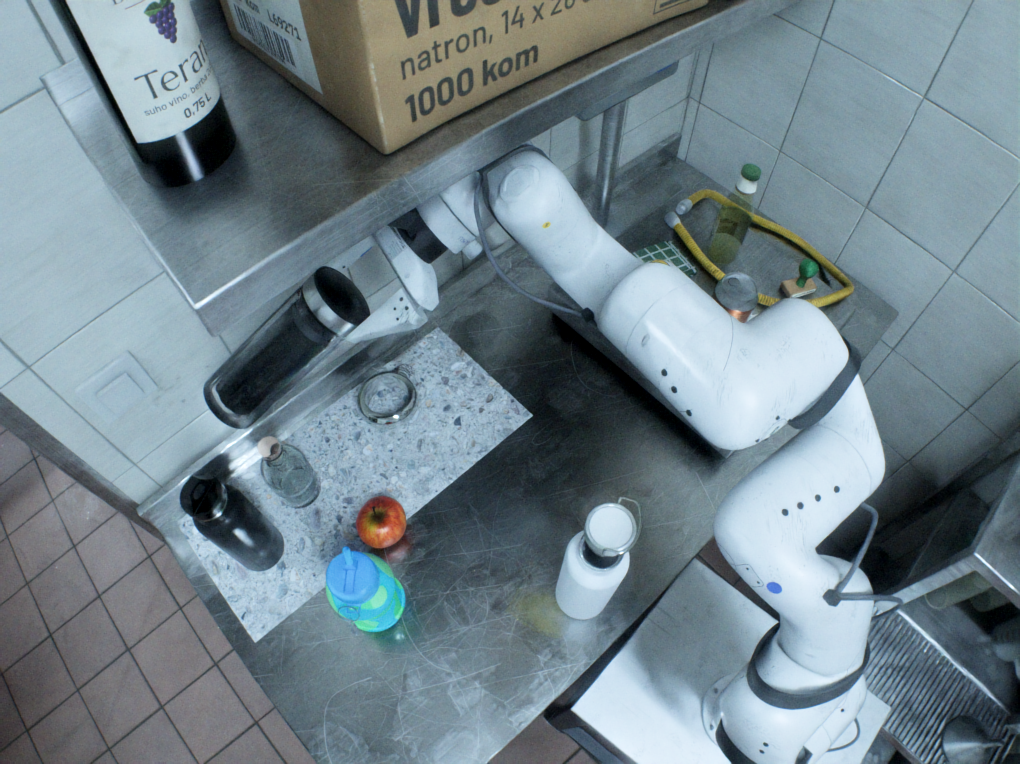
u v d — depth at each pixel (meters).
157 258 0.363
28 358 0.590
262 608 0.846
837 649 0.494
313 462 0.964
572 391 1.034
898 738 0.984
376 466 0.962
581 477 0.957
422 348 1.073
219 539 0.739
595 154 1.149
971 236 0.946
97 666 1.571
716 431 0.461
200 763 1.458
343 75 0.371
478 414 1.010
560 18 0.417
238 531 0.749
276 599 0.854
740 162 1.256
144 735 1.484
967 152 0.866
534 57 0.430
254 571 0.874
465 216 0.623
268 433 0.963
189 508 0.689
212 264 0.356
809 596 0.448
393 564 0.886
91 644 1.602
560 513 0.928
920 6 0.783
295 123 0.425
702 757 0.832
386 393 1.028
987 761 0.937
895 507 1.493
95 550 1.751
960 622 1.091
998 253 0.921
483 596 0.864
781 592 0.455
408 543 0.902
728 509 0.488
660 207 1.142
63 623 1.628
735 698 0.537
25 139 0.457
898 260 1.097
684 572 0.979
